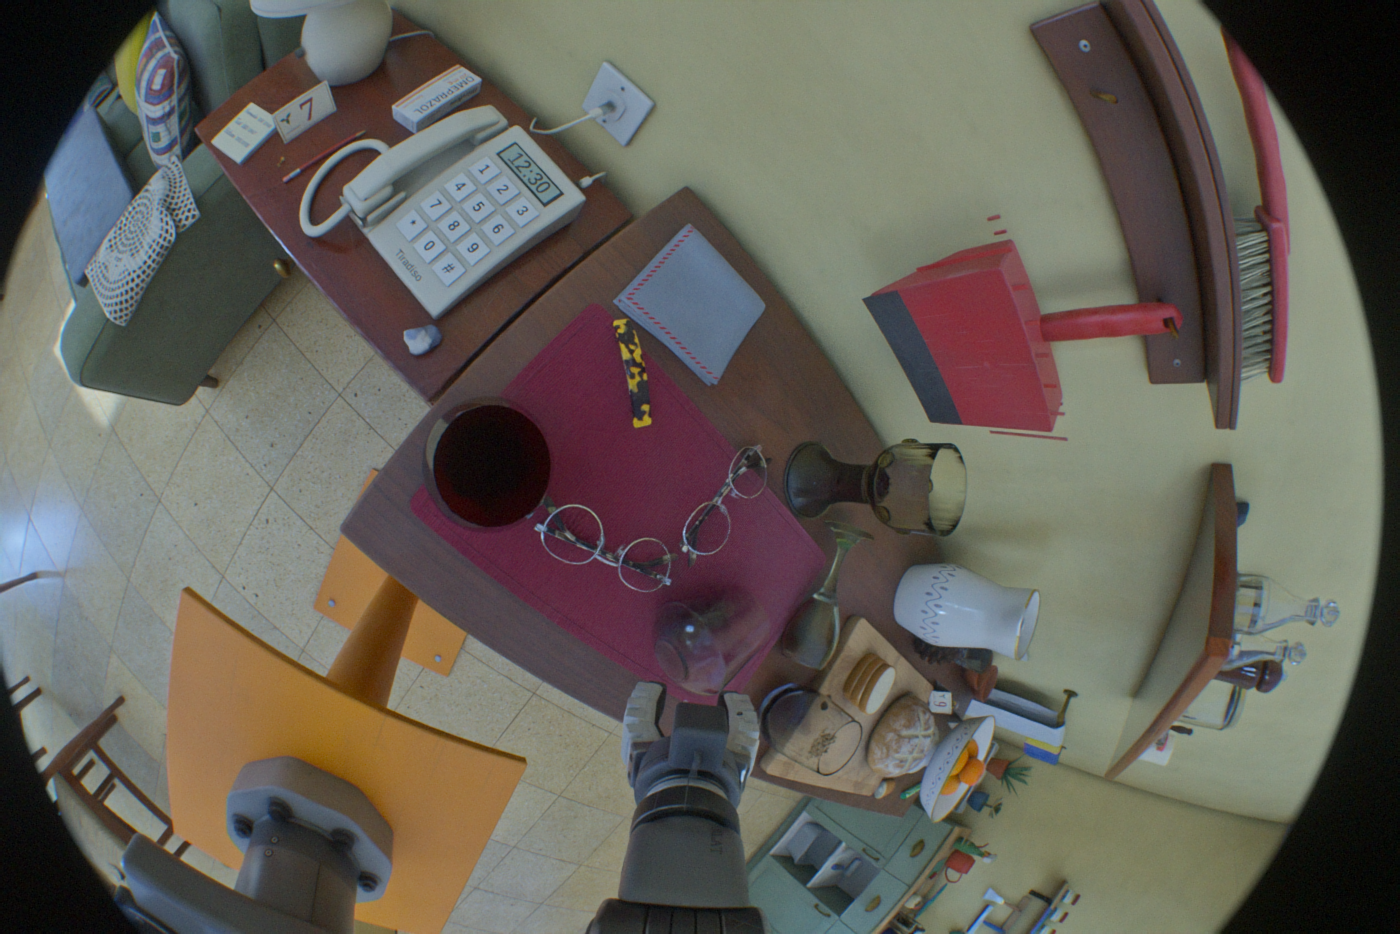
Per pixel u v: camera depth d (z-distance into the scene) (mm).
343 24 170
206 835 118
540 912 1134
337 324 852
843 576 523
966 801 1363
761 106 276
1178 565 269
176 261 289
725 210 411
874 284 373
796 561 476
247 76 213
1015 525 484
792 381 465
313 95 224
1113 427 269
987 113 167
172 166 195
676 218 386
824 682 494
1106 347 228
